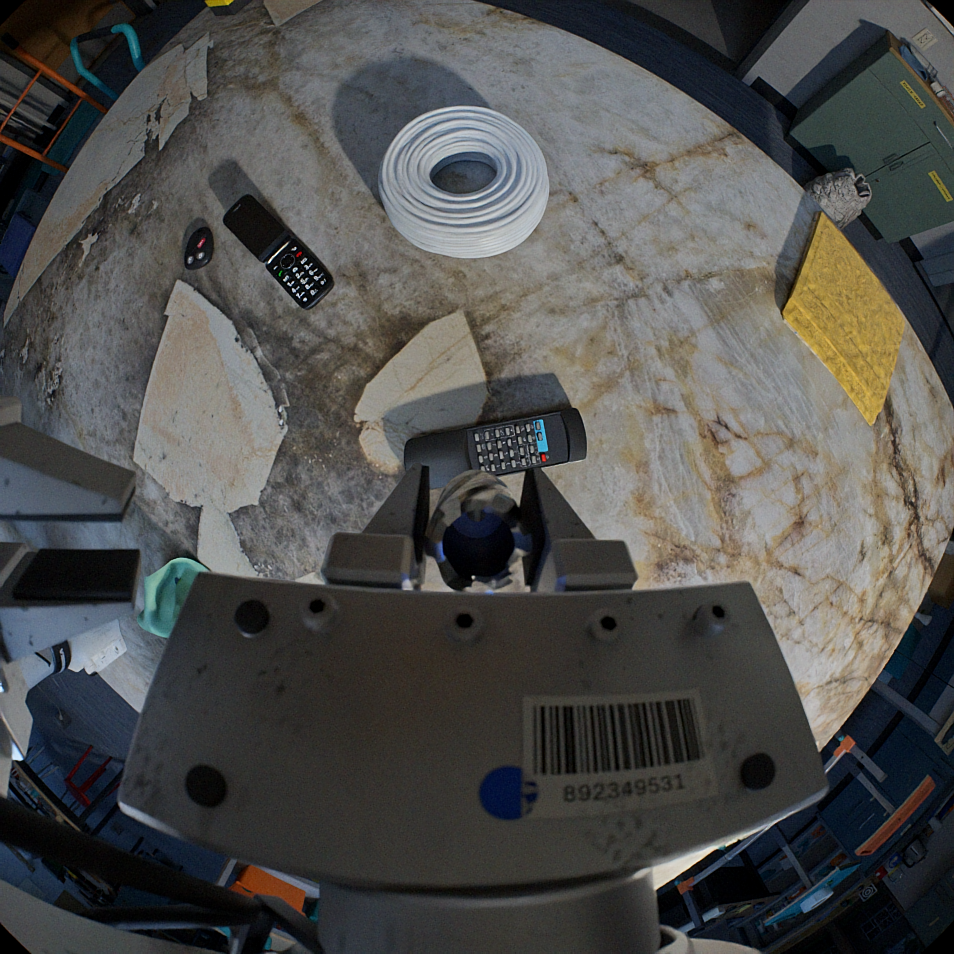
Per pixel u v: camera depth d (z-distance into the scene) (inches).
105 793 48.70
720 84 41.13
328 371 15.27
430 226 12.43
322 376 15.30
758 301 14.61
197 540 16.32
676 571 16.32
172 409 15.47
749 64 35.32
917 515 15.97
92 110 24.73
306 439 15.65
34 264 13.94
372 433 15.60
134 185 13.61
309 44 12.51
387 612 2.35
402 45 12.74
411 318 14.98
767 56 30.99
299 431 15.60
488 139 11.96
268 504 16.03
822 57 22.73
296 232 14.41
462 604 2.44
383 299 14.87
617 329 14.96
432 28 12.51
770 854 68.36
